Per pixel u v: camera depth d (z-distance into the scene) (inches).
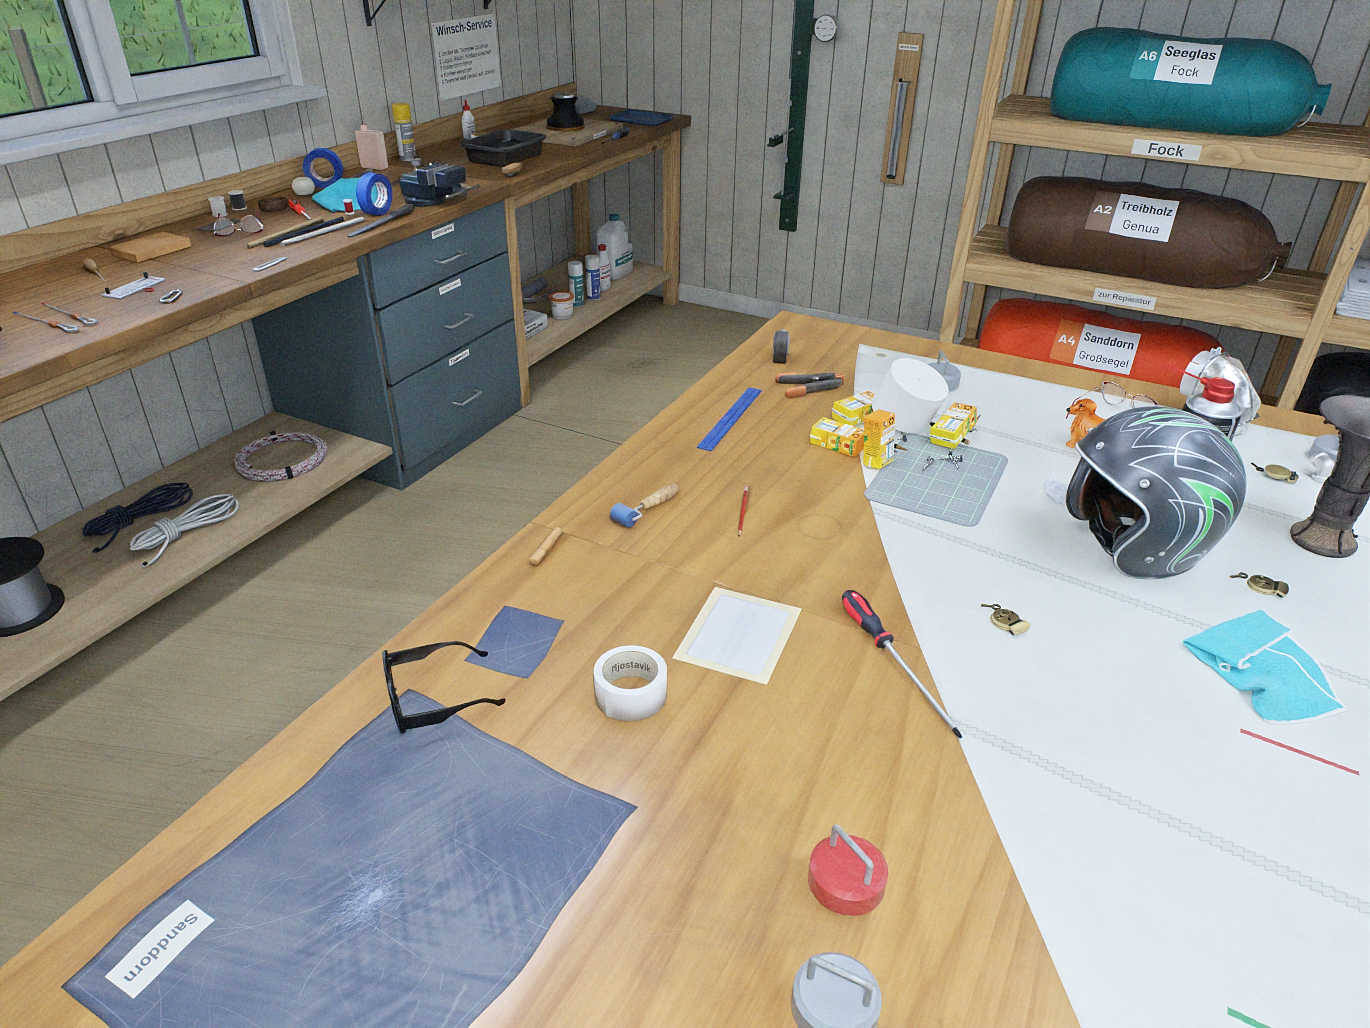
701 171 176.50
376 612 109.17
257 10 119.39
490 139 145.14
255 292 98.91
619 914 42.51
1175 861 45.06
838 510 70.27
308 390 129.88
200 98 116.55
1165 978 40.21
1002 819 47.01
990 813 47.31
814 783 48.83
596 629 58.79
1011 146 147.62
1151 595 62.07
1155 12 132.65
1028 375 90.09
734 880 44.02
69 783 88.13
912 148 156.81
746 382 88.30
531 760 49.86
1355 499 63.74
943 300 166.83
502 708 53.09
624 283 180.45
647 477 73.96
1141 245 129.26
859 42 152.72
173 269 101.15
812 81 159.14
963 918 42.49
